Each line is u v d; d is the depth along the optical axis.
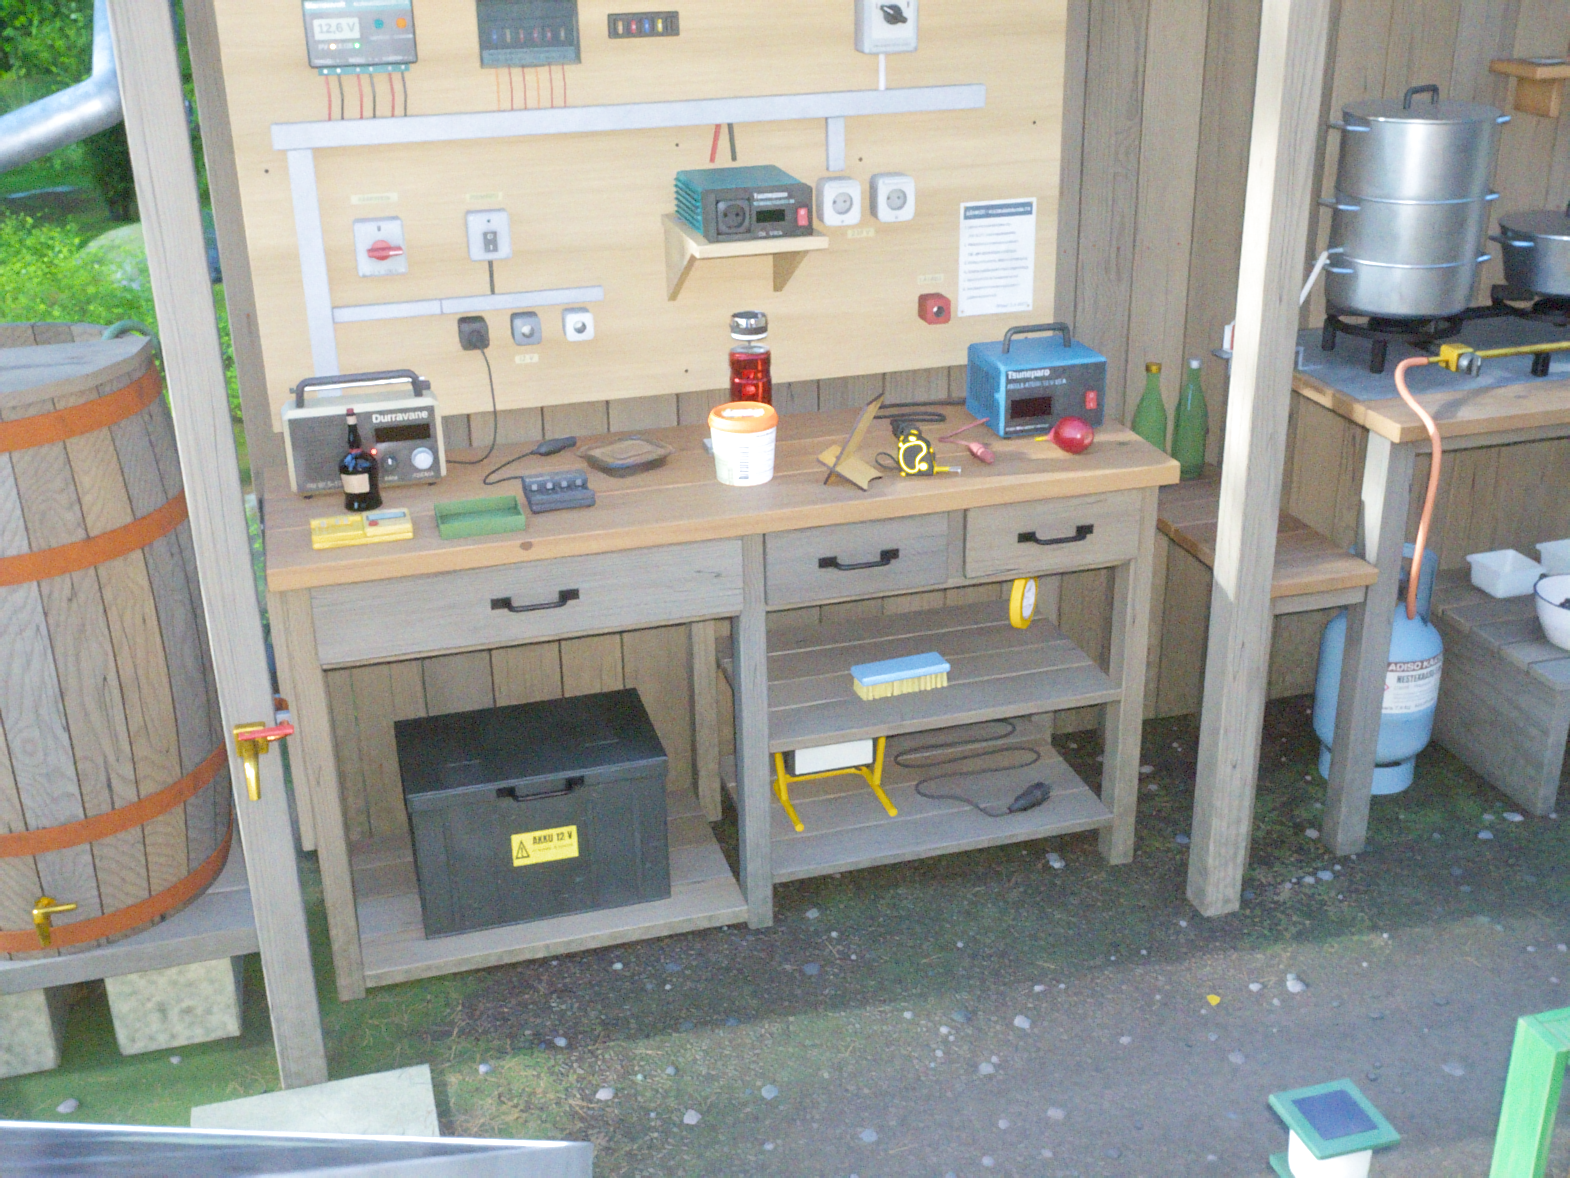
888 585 2.870
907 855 3.112
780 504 2.778
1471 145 2.999
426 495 2.846
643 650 3.363
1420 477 3.715
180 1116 2.656
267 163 2.805
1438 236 3.050
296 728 2.701
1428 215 3.036
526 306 2.990
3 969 2.611
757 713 2.917
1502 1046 2.754
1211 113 3.266
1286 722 3.763
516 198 2.934
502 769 2.940
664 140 2.965
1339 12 3.268
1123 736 3.144
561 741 3.027
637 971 2.977
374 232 2.841
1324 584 2.979
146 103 2.126
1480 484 3.765
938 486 2.842
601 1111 2.651
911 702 3.072
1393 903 3.125
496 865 2.960
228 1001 2.797
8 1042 2.718
